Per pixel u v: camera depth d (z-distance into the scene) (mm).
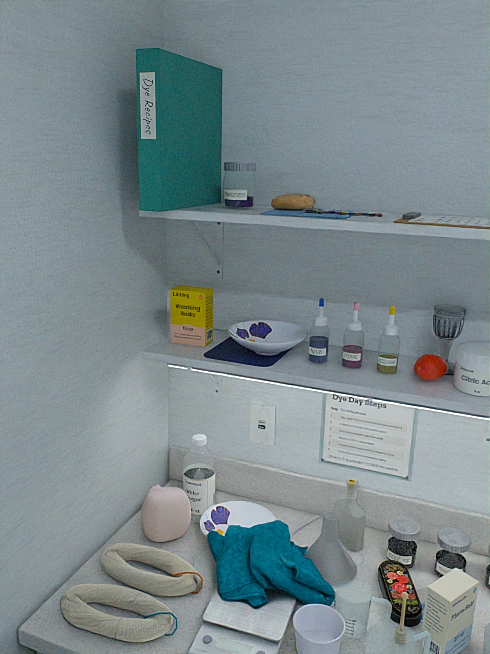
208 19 1354
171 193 1216
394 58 1229
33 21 1017
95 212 1243
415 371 1206
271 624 1128
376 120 1271
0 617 1124
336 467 1507
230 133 1399
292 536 1439
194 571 1268
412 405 1151
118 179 1304
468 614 1096
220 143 1402
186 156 1256
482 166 1216
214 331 1514
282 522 1379
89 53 1163
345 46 1259
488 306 1277
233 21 1334
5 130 989
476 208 1239
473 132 1207
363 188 1316
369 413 1432
